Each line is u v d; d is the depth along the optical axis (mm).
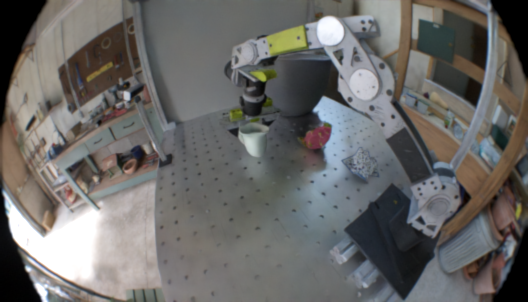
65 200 995
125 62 984
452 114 523
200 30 576
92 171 1227
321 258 272
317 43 183
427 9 562
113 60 881
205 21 557
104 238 822
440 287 333
